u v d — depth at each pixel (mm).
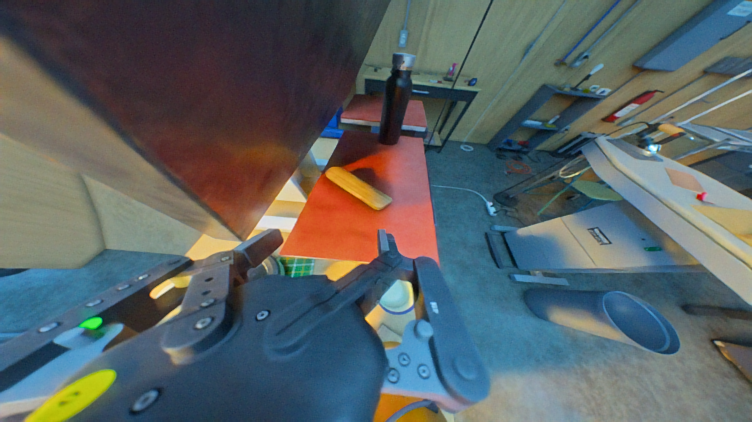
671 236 593
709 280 1353
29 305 900
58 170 908
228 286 59
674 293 1256
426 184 420
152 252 1126
